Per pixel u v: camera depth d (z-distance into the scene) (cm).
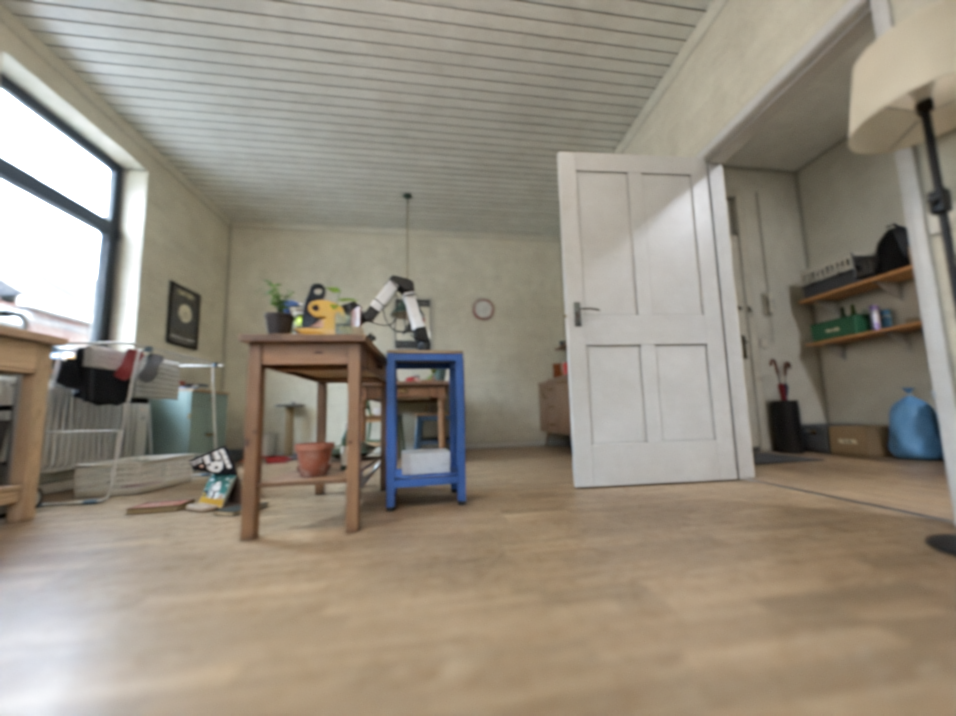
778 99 194.9
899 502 158.6
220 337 434.1
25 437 173.6
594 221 228.4
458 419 180.9
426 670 62.4
